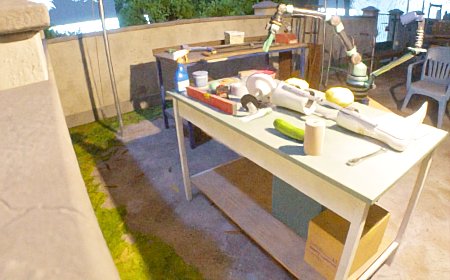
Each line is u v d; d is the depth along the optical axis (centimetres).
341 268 81.3
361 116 91.2
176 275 131.5
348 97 114.4
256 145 104.7
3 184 18.6
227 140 121.7
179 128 163.0
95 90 317.7
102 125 315.0
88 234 14.5
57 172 20.1
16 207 16.2
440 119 250.8
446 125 278.4
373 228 98.8
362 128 91.0
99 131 301.0
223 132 122.6
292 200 128.2
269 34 147.2
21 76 51.0
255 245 148.6
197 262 139.1
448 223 148.0
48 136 26.6
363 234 96.7
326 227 102.0
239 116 115.3
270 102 129.8
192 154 245.3
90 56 300.8
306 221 123.7
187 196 184.7
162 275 131.0
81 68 299.4
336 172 74.8
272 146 90.5
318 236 104.3
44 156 22.6
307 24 482.0
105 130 301.2
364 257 106.6
